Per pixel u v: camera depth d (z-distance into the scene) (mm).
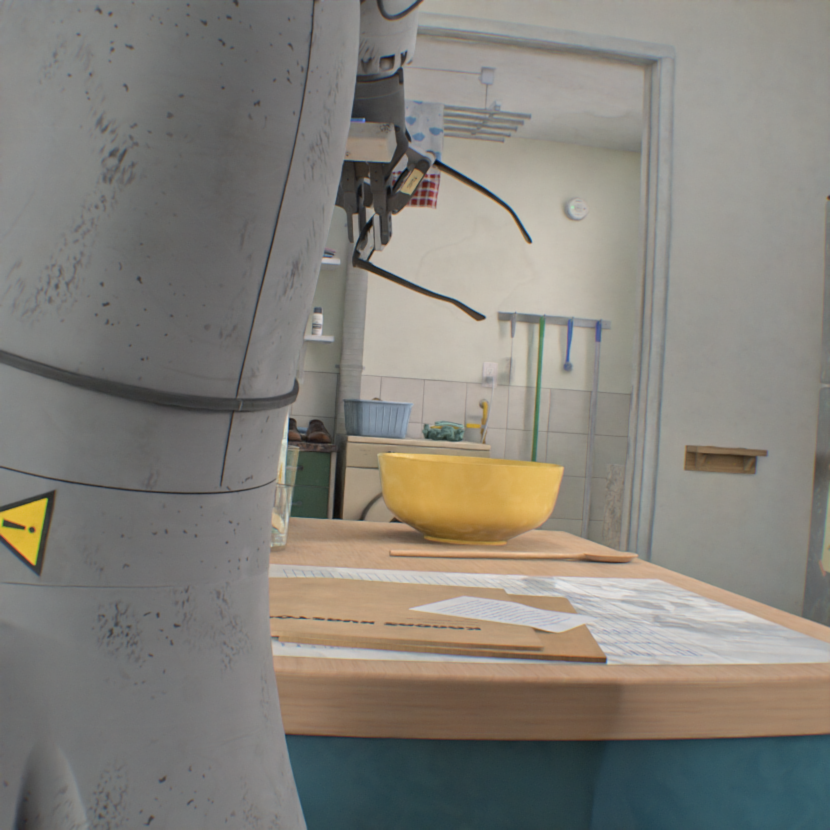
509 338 5918
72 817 366
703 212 3416
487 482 1482
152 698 384
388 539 1540
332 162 412
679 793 783
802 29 3460
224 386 395
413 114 4487
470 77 4897
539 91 5027
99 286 362
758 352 3442
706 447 3333
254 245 387
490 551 1474
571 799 772
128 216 360
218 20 360
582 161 5962
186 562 396
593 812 774
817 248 3467
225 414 398
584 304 5968
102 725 373
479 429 5902
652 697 758
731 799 788
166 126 359
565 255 5953
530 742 768
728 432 3431
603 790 775
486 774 764
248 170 377
